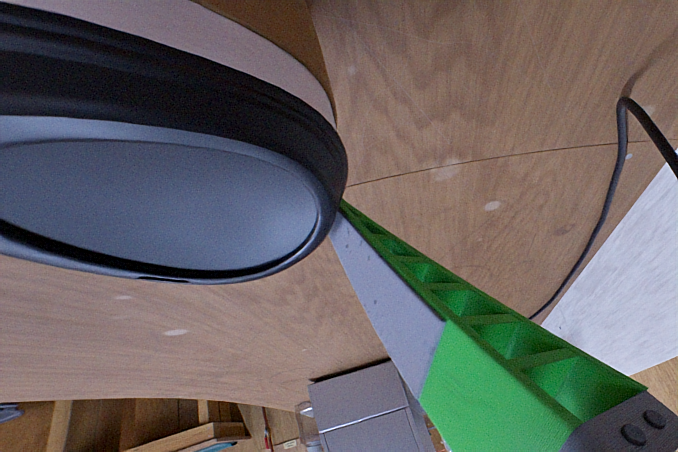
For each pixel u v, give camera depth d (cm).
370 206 24.5
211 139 5.2
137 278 6.9
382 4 12.4
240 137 5.4
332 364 52.1
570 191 35.1
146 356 27.5
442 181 25.8
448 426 6.7
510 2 14.9
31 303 18.6
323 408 53.0
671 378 48.4
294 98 6.3
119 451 149.9
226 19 6.1
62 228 5.7
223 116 5.2
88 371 26.5
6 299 17.9
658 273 43.4
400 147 20.9
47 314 19.6
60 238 5.8
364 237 8.8
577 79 21.8
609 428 5.5
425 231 30.9
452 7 14.0
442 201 28.1
